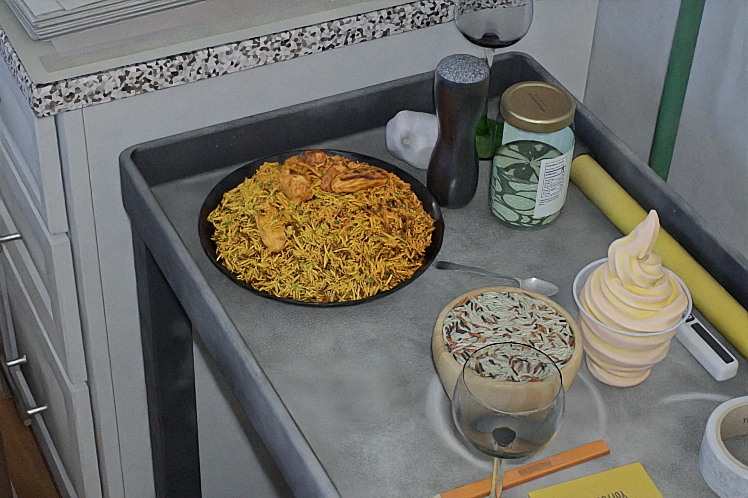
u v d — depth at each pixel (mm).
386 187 1351
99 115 1380
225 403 1712
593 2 1594
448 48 1536
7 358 2077
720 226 1507
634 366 1187
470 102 1301
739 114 1429
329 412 1185
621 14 1567
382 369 1226
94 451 1696
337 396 1199
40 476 2143
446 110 1312
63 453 1830
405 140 1394
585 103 1683
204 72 1382
